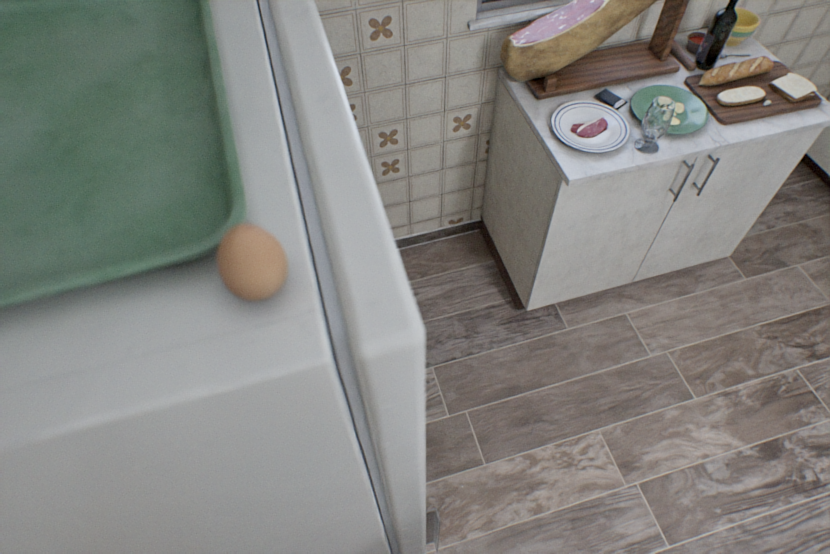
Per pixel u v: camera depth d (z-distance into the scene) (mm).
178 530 511
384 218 421
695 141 1751
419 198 2428
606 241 2065
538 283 2163
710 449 2070
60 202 421
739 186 2033
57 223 408
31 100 495
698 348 2319
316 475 502
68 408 326
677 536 1897
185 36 553
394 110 2017
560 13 1770
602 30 1764
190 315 363
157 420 340
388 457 521
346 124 481
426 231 2617
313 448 449
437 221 2588
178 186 429
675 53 2000
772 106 1823
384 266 390
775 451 2064
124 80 511
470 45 1894
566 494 1982
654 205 1967
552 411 2166
